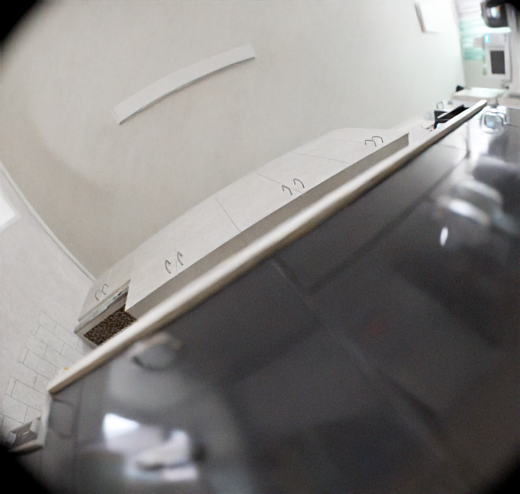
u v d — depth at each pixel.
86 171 1.186
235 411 0.213
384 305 0.250
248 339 0.294
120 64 0.960
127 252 1.607
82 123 1.022
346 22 1.412
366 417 0.161
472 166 0.366
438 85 2.318
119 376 0.309
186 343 0.327
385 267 0.293
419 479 0.091
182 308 0.394
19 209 0.898
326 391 0.200
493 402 0.104
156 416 0.233
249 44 1.229
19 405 0.371
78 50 0.747
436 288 0.230
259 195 1.293
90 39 0.750
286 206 1.093
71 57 0.746
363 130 1.591
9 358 0.458
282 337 0.277
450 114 1.040
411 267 0.272
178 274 0.990
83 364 0.340
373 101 1.987
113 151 1.233
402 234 0.324
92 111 1.023
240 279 0.402
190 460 0.170
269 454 0.161
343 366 0.215
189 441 0.192
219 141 1.574
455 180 0.359
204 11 0.995
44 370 0.621
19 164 0.855
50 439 0.200
